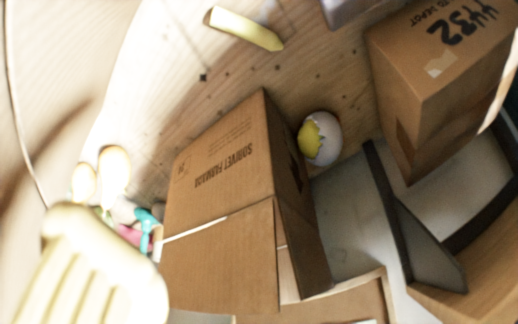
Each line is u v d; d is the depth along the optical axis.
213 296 0.131
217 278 0.139
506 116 0.154
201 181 0.218
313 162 0.256
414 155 0.176
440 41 0.112
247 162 0.185
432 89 0.110
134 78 0.181
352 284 0.279
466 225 0.168
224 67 0.204
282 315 0.327
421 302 0.124
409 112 0.150
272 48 0.180
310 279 0.139
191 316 0.469
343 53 0.209
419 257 0.157
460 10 0.097
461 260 0.122
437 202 0.241
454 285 0.070
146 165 0.303
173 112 0.235
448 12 0.109
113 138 0.238
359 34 0.190
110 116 0.207
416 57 0.129
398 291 0.231
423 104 0.117
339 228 0.349
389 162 0.334
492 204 0.139
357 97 0.263
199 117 0.251
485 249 0.083
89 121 0.140
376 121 0.308
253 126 0.205
